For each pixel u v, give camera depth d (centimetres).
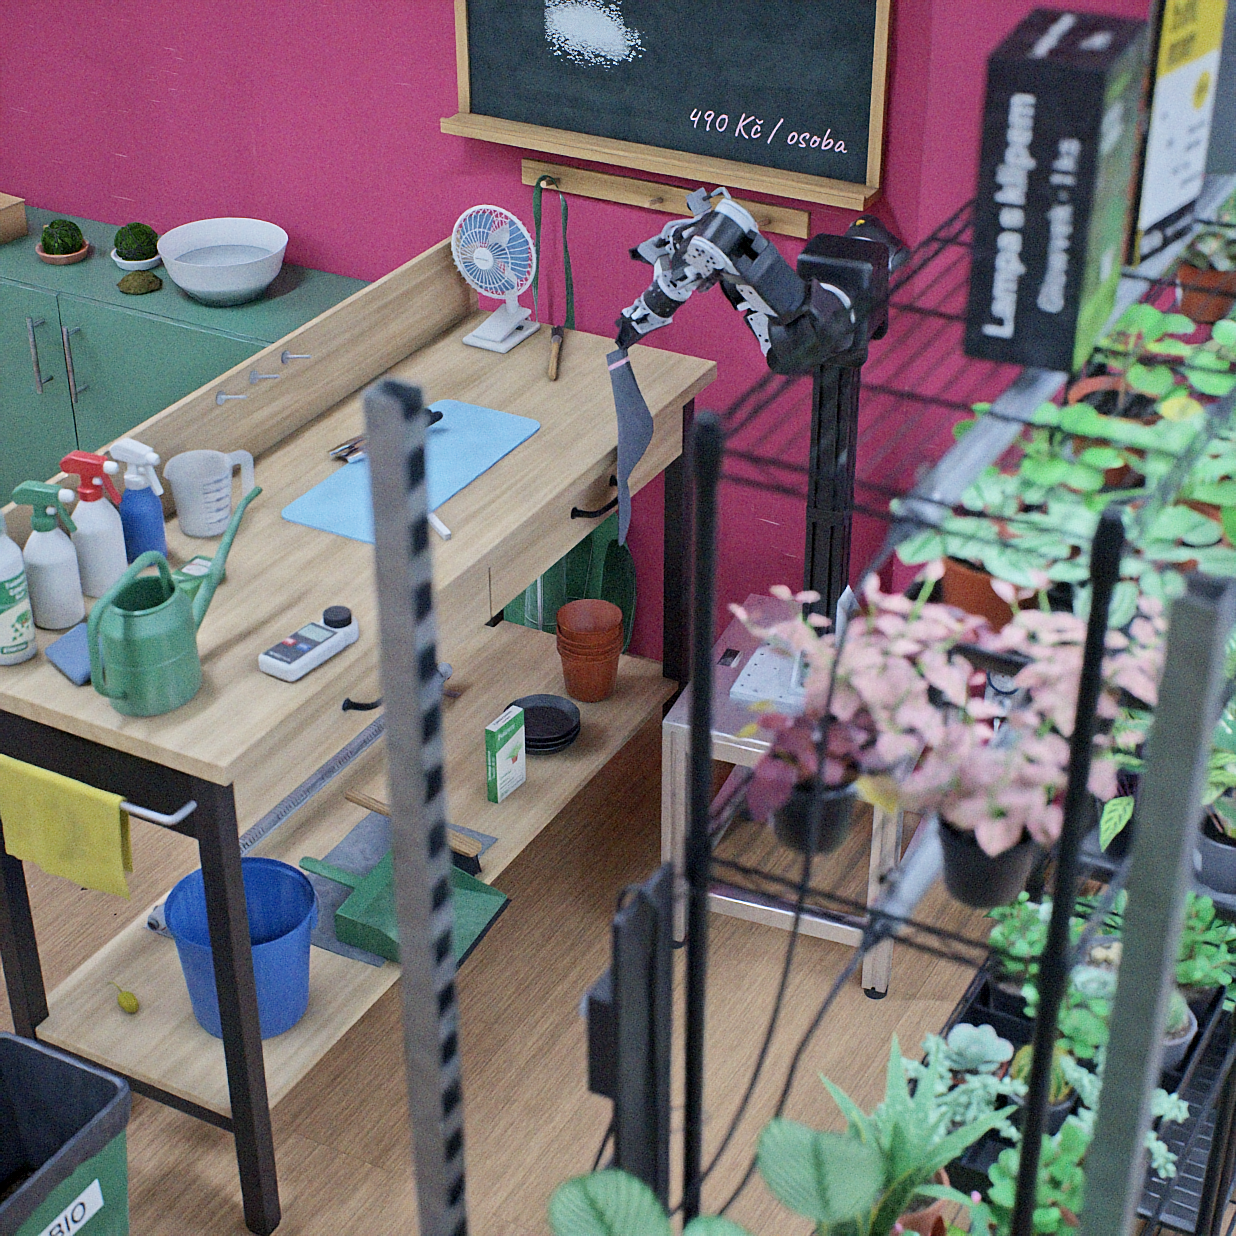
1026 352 174.7
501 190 437.4
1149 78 184.1
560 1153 351.1
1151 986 135.5
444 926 167.0
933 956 391.6
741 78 399.6
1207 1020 276.4
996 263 172.1
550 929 398.0
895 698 182.1
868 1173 163.6
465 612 341.3
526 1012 379.3
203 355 445.9
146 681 293.8
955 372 390.5
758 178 399.0
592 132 419.8
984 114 166.8
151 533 328.0
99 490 316.7
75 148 486.5
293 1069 332.4
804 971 388.2
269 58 449.8
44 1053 309.2
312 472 356.2
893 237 353.4
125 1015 342.7
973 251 172.4
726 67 400.0
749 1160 349.8
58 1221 297.4
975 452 170.1
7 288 464.0
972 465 161.8
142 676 293.3
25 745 309.4
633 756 443.8
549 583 458.2
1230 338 228.0
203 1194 343.8
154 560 294.0
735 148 406.7
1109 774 172.2
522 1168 348.4
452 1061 174.0
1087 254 168.9
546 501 347.9
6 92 488.6
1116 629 200.5
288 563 331.5
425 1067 173.0
